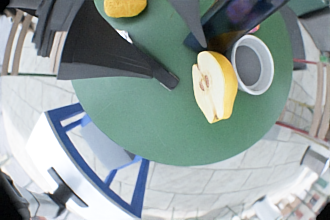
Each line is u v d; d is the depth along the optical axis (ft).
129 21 0.595
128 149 0.697
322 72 0.715
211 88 0.473
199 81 0.571
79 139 3.067
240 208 4.005
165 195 3.470
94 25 0.228
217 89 0.432
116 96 0.651
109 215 0.834
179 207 3.617
